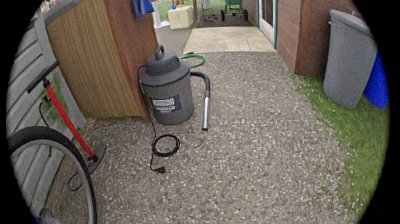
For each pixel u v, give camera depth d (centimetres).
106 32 73.4
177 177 83.8
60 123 86.3
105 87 97.8
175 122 108.5
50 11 58.4
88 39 75.5
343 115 96.4
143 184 82.0
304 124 97.3
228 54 179.0
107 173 87.9
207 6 438.6
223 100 123.0
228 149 92.7
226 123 106.4
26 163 53.3
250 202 69.4
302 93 119.6
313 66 130.6
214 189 76.9
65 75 92.1
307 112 104.4
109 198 76.1
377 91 87.6
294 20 115.2
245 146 92.6
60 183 79.9
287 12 125.1
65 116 69.2
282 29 148.7
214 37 226.3
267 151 88.0
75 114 100.9
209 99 121.9
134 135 108.0
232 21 294.9
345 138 82.3
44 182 64.7
